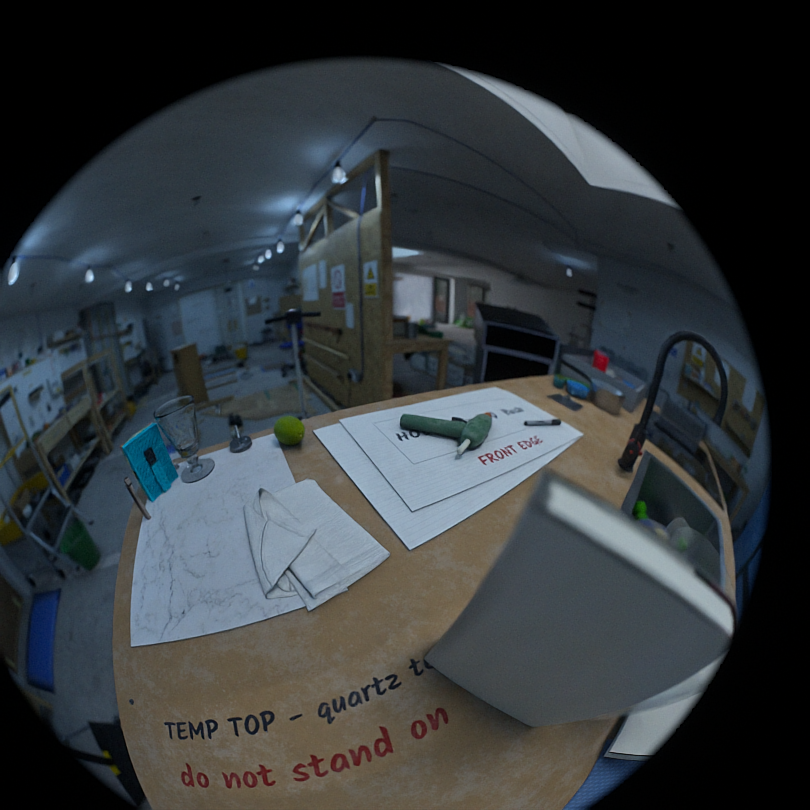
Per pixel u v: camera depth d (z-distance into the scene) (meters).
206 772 0.076
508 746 0.104
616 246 0.942
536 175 0.590
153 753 0.068
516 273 4.793
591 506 0.071
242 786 0.075
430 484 0.397
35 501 0.812
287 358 4.917
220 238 2.141
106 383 2.791
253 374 4.160
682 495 0.335
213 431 2.504
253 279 6.067
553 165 0.386
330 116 0.357
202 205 1.083
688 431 0.593
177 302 5.307
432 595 0.260
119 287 1.931
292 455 0.486
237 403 3.047
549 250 2.154
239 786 0.074
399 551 0.312
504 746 0.106
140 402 3.887
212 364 5.482
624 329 1.632
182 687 0.153
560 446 0.483
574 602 0.066
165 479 0.394
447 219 2.098
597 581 0.057
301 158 0.784
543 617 0.080
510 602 0.093
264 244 2.739
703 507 0.246
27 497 0.771
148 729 0.092
